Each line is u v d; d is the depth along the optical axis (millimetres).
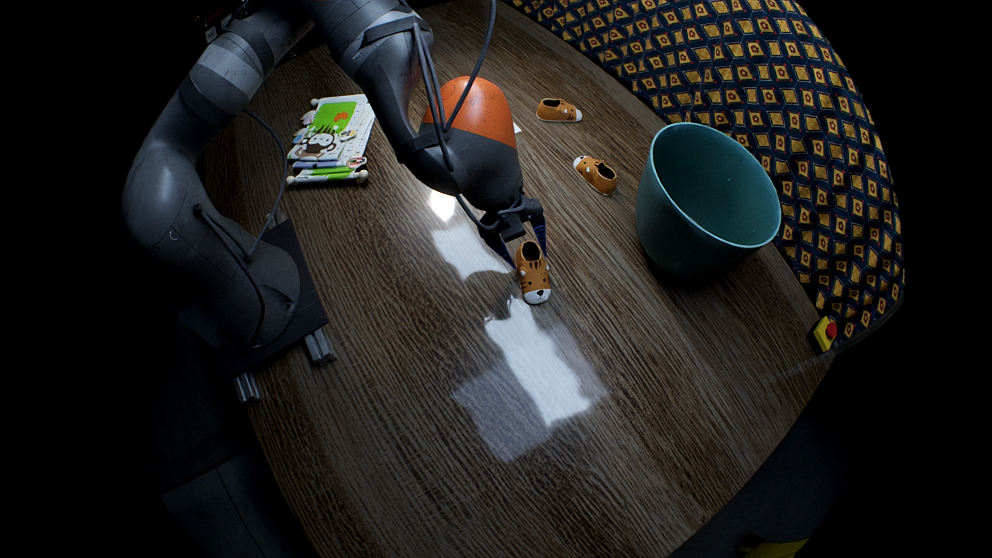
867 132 383
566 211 856
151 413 1273
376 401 671
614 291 777
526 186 882
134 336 1450
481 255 803
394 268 786
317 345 677
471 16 1252
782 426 644
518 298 766
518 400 682
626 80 1078
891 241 423
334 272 779
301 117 993
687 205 851
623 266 802
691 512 580
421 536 565
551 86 1051
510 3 2341
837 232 621
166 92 2645
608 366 711
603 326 745
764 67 617
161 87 2786
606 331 741
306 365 691
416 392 682
